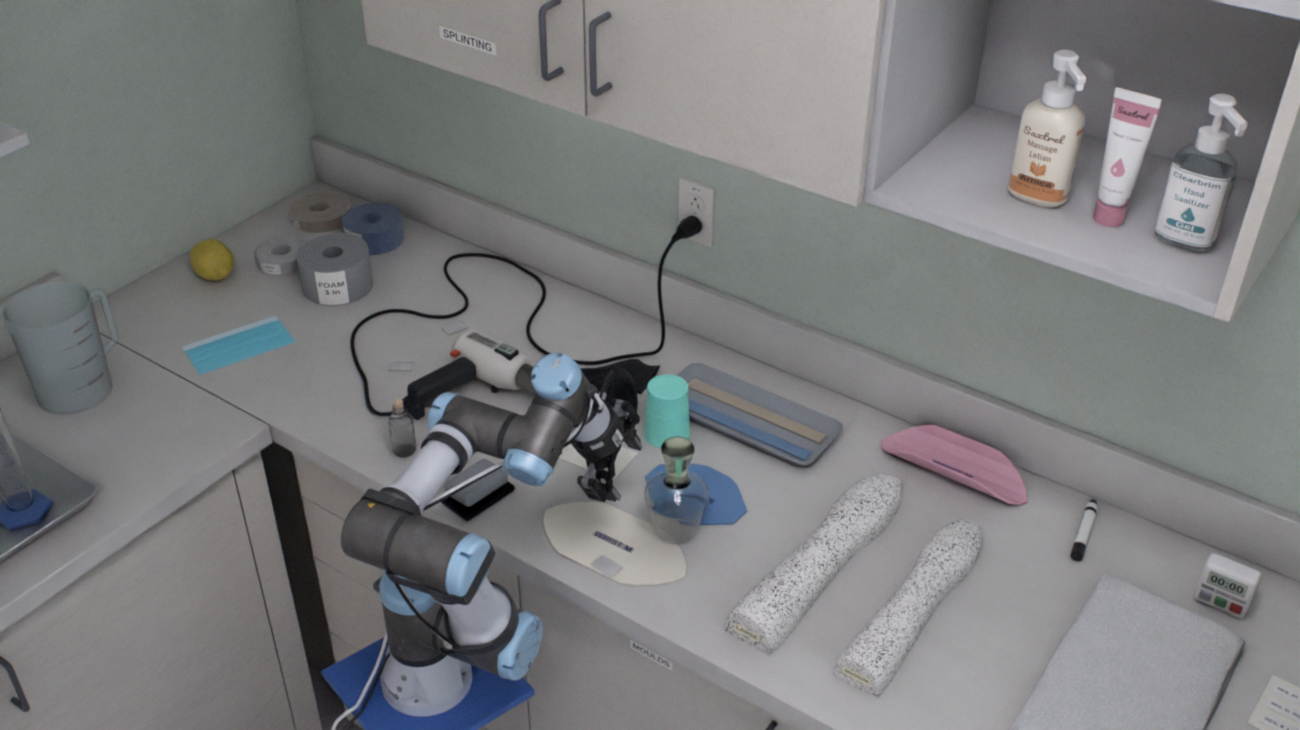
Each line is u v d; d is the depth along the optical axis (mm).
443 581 1561
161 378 2330
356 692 1915
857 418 2241
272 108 2706
